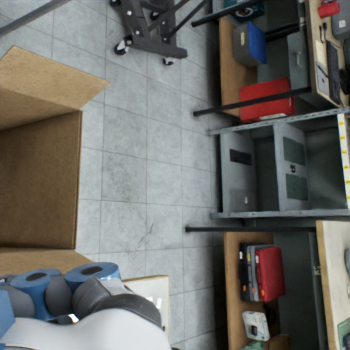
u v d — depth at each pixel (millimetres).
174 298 2129
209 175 2576
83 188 1775
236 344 2072
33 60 922
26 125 1297
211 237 2483
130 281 832
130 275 1911
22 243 1191
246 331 2160
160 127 2264
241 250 2225
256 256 2164
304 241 2552
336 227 1945
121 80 2076
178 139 2378
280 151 2314
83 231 1739
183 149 2401
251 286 2152
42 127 1241
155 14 2316
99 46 1992
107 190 1882
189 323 2191
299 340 2466
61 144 1168
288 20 2914
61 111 1158
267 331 2123
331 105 2262
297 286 2529
